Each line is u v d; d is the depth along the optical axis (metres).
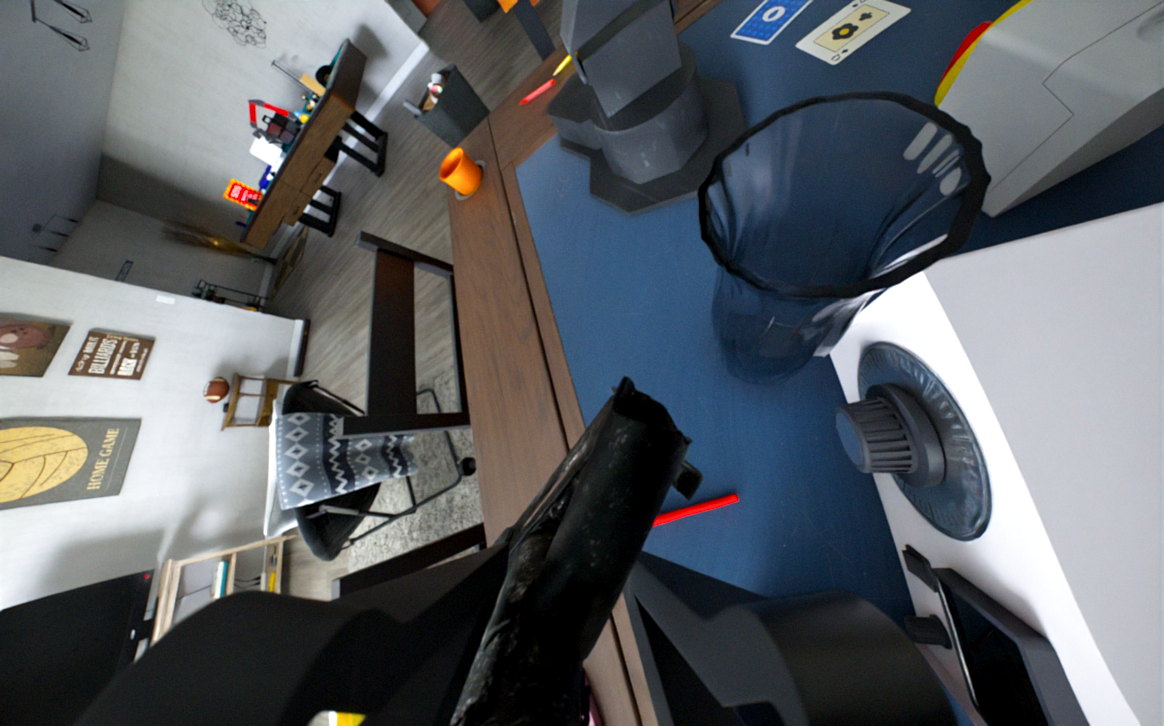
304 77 2.446
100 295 2.025
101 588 1.440
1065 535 0.066
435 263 0.632
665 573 0.065
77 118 2.591
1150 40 0.108
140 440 1.948
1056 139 0.133
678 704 0.051
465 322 0.463
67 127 2.511
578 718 0.057
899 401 0.127
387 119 3.784
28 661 1.216
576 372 0.334
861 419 0.136
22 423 1.536
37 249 2.861
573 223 0.394
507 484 0.346
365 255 2.851
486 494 0.358
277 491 0.871
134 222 4.017
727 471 0.236
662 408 0.079
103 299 2.032
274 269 5.500
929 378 0.112
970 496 0.101
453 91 1.596
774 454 0.223
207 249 4.761
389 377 0.455
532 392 0.359
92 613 1.386
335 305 2.970
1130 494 0.062
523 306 0.404
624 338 0.313
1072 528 0.065
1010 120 0.146
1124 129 0.127
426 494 1.508
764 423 0.231
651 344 0.296
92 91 2.623
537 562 0.089
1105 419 0.067
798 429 0.219
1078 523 0.065
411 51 3.664
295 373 3.003
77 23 2.091
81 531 1.580
